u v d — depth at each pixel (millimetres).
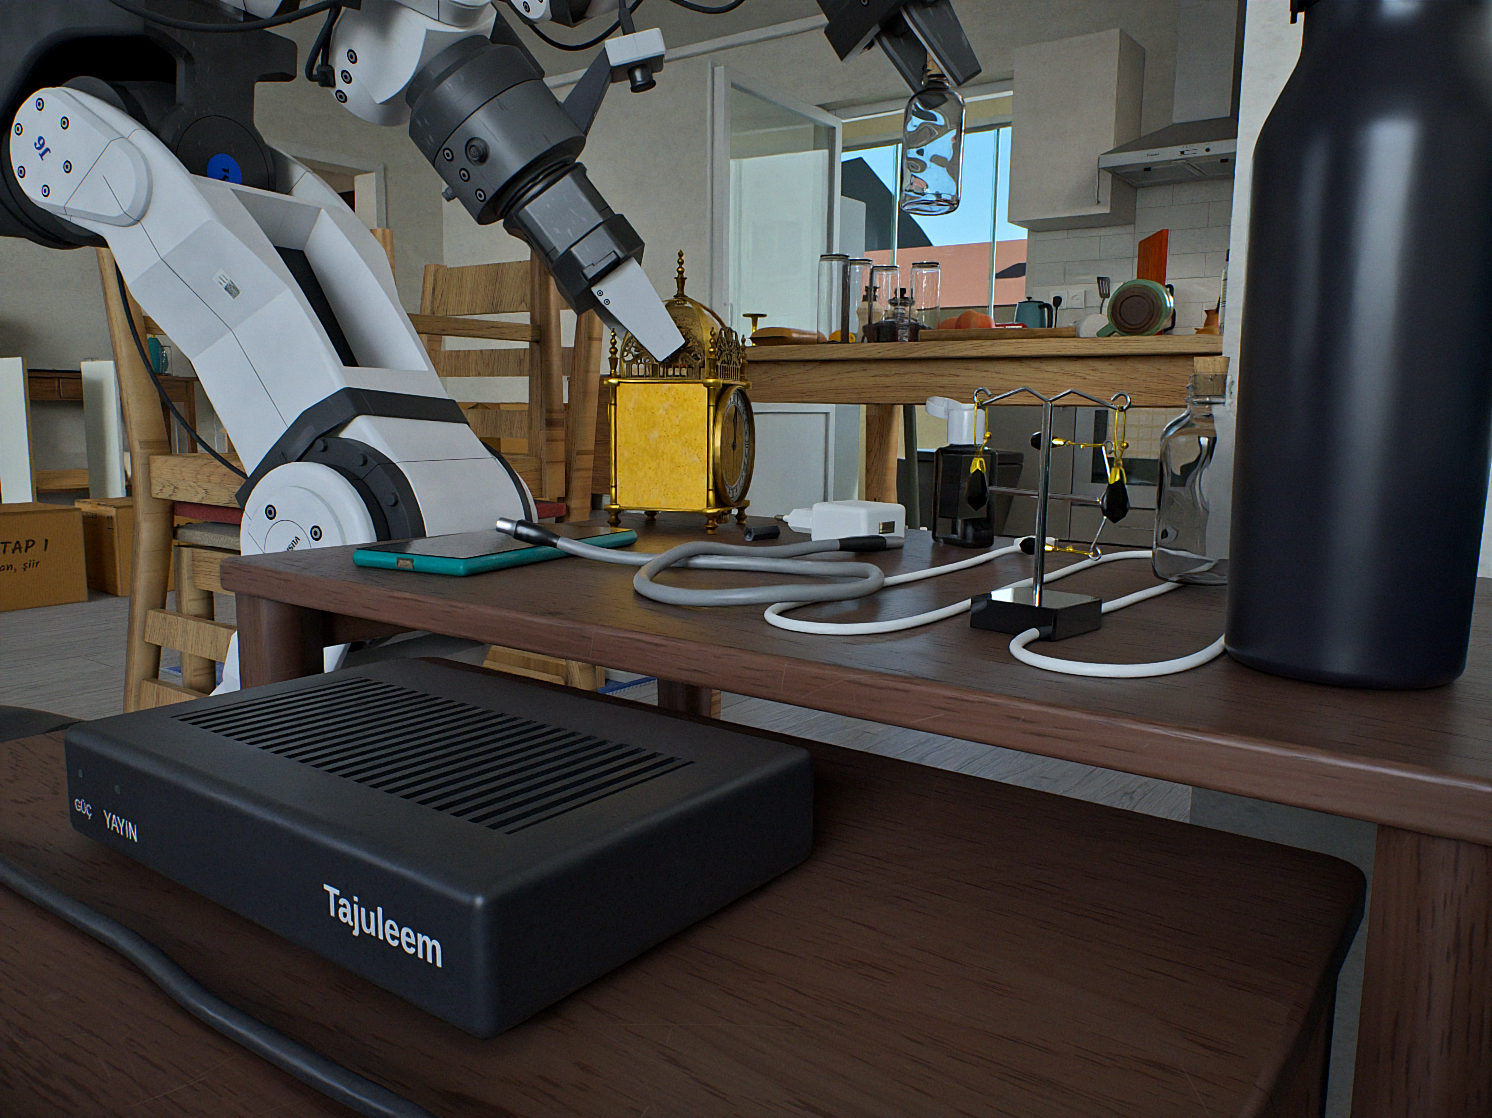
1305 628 328
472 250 7368
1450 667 324
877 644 381
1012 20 5068
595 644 409
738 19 5695
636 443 708
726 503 718
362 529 686
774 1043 247
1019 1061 242
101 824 337
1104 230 4913
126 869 334
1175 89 4501
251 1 627
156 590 1608
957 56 705
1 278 5462
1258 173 334
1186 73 4470
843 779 424
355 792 290
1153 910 316
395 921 251
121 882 325
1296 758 271
